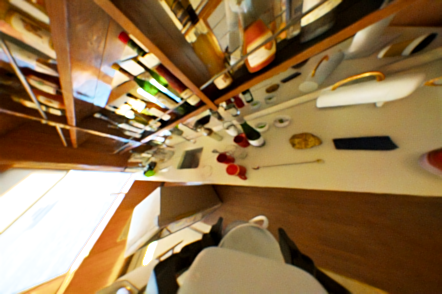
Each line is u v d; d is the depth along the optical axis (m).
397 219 0.619
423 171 0.229
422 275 0.505
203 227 1.269
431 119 0.263
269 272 0.063
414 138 0.261
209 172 0.610
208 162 0.669
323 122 0.408
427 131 0.256
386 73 0.369
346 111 0.384
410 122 0.280
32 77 0.339
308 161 0.361
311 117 0.448
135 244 0.697
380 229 0.631
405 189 0.228
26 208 1.191
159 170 0.986
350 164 0.299
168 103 0.446
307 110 0.479
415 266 0.524
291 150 0.416
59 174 1.428
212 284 0.054
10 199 1.138
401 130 0.281
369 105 0.355
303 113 0.482
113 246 1.494
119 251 1.526
